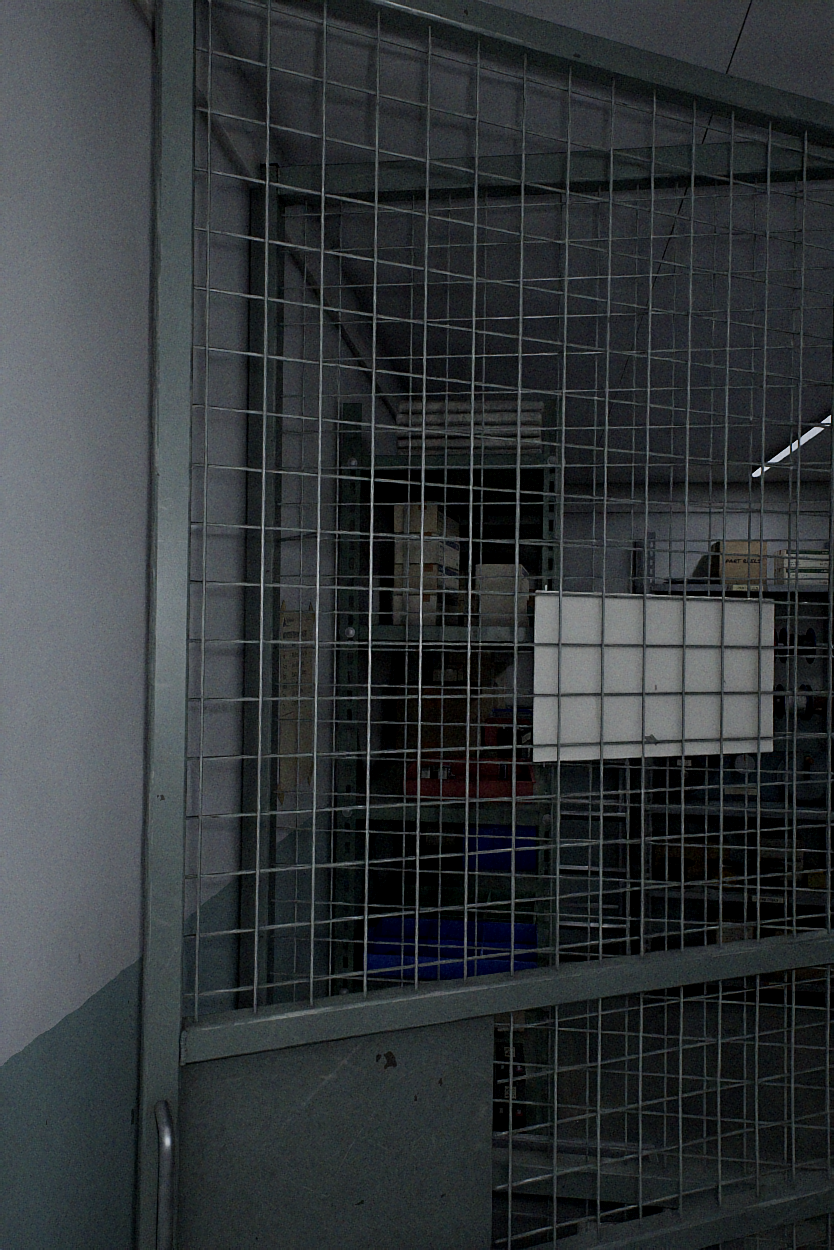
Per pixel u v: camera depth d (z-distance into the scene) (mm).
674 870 4037
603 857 4444
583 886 4455
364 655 2191
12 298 706
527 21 885
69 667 797
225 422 1188
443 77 1249
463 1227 886
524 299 2051
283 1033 796
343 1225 842
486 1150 896
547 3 1105
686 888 3999
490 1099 897
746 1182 1188
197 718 1102
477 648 4526
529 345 2371
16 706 717
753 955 987
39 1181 766
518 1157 1232
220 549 1175
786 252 1793
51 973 777
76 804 813
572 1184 1209
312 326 1642
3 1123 711
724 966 973
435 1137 876
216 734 1169
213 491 1146
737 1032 3690
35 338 738
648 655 960
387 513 2505
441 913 2284
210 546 1138
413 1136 867
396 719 2445
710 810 3949
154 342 769
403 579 1930
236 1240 806
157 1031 756
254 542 1266
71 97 793
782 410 3010
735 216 1644
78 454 808
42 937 761
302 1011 805
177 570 762
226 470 1194
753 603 1011
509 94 1286
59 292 774
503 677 4124
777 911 4245
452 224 1686
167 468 759
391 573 2590
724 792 4120
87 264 822
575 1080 3265
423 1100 871
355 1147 846
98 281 842
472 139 1401
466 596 3455
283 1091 821
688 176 1205
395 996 839
